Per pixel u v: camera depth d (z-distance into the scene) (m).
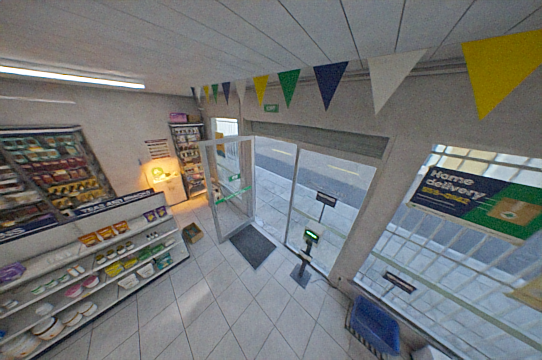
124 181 2.710
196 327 1.382
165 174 3.236
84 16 0.509
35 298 0.995
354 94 1.092
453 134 0.765
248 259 2.196
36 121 1.720
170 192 3.169
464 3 0.368
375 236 1.281
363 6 0.429
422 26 0.484
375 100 0.454
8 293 1.001
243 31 0.625
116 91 2.245
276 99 1.685
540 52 0.229
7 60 0.912
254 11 0.493
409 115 0.888
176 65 1.101
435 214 0.945
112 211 1.444
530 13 0.367
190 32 0.636
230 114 2.525
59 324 1.148
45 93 1.711
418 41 0.576
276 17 0.520
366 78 0.993
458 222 0.865
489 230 0.770
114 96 2.245
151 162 3.007
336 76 0.528
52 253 1.131
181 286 1.742
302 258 1.647
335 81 0.539
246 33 0.641
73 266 1.152
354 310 1.344
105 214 1.402
